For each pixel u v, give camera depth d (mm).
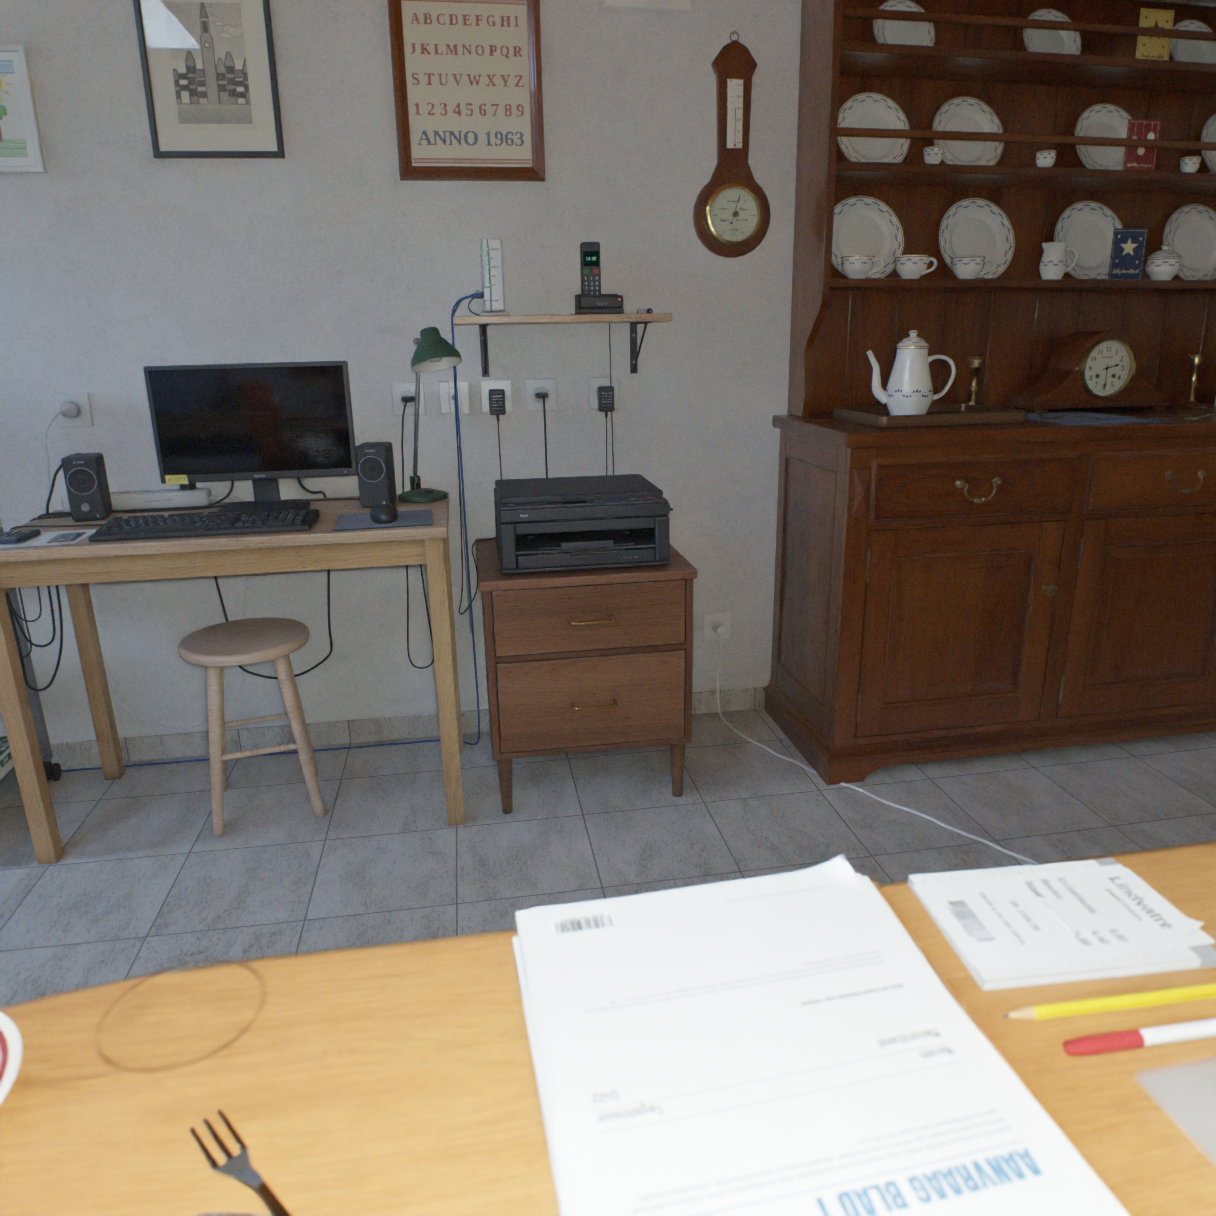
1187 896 576
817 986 465
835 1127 380
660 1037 433
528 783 2319
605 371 2395
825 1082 404
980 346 2519
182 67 2024
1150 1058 447
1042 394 2451
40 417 2191
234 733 2500
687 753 2471
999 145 2325
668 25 2177
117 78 2014
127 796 2277
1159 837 2013
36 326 2132
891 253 2359
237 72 2046
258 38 2034
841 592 2154
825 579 2263
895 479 2072
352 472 2141
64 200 2066
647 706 2122
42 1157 401
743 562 2620
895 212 2371
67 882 1910
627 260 2322
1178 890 583
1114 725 2395
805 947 495
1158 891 583
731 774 2349
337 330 2252
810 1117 386
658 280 2350
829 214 2146
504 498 2018
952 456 2097
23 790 1920
